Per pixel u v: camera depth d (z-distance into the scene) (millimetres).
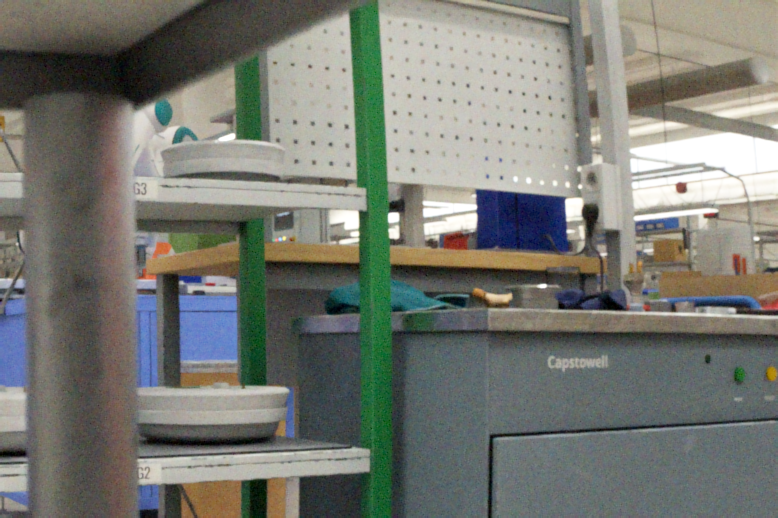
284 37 216
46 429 272
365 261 1785
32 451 277
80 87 292
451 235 2638
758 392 1801
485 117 2451
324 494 2054
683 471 1725
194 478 1699
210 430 1831
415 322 1761
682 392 1739
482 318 1602
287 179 2454
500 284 2476
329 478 2037
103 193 268
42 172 270
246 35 229
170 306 2686
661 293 2459
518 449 1616
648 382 1713
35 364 273
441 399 1719
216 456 1718
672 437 1714
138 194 1659
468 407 1656
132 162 277
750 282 2194
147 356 4754
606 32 2400
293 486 6190
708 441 1742
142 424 1893
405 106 2387
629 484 1687
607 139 2431
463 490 1670
